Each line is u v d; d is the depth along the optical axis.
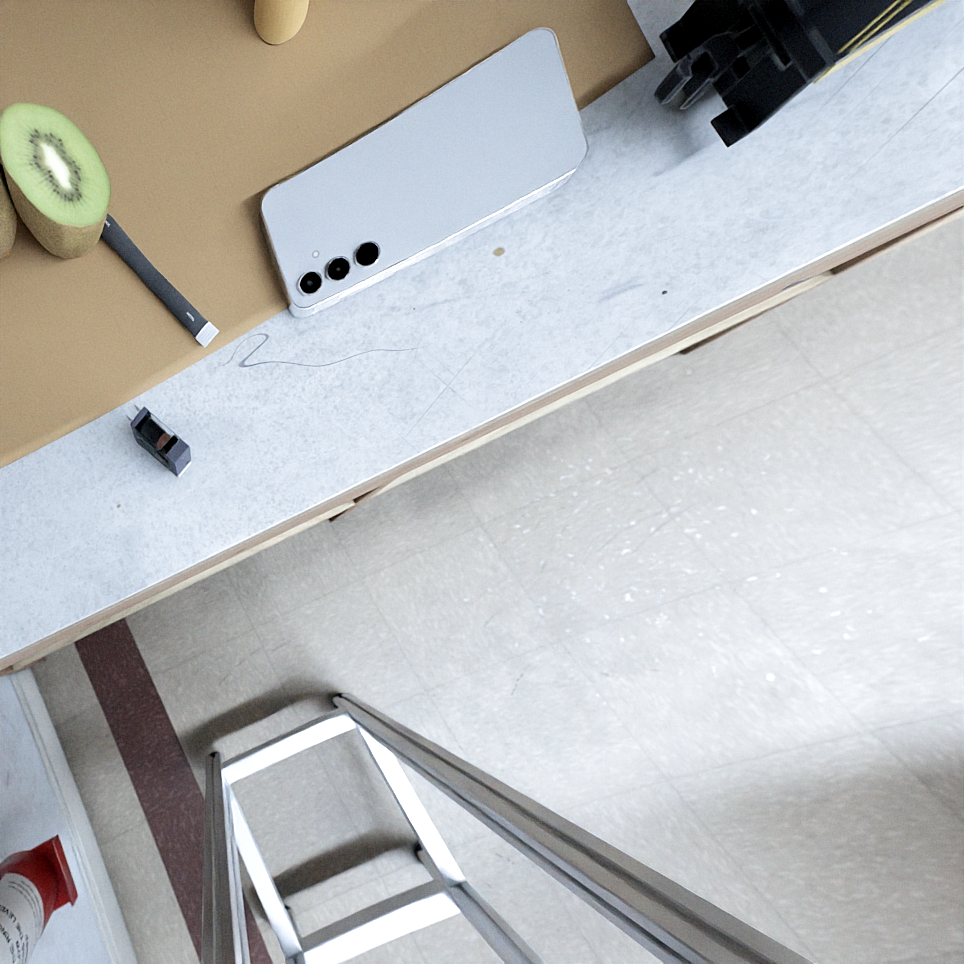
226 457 0.271
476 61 0.279
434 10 0.283
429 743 0.695
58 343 0.285
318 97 0.285
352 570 1.140
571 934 1.044
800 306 1.131
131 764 1.135
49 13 0.300
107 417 0.279
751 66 0.269
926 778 1.041
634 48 0.273
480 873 1.062
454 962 1.052
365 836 1.082
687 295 0.260
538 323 0.264
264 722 1.120
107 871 1.116
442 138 0.269
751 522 1.095
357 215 0.269
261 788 1.107
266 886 0.958
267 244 0.277
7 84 0.299
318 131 0.283
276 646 1.135
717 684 1.069
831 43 0.232
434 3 0.284
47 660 1.176
